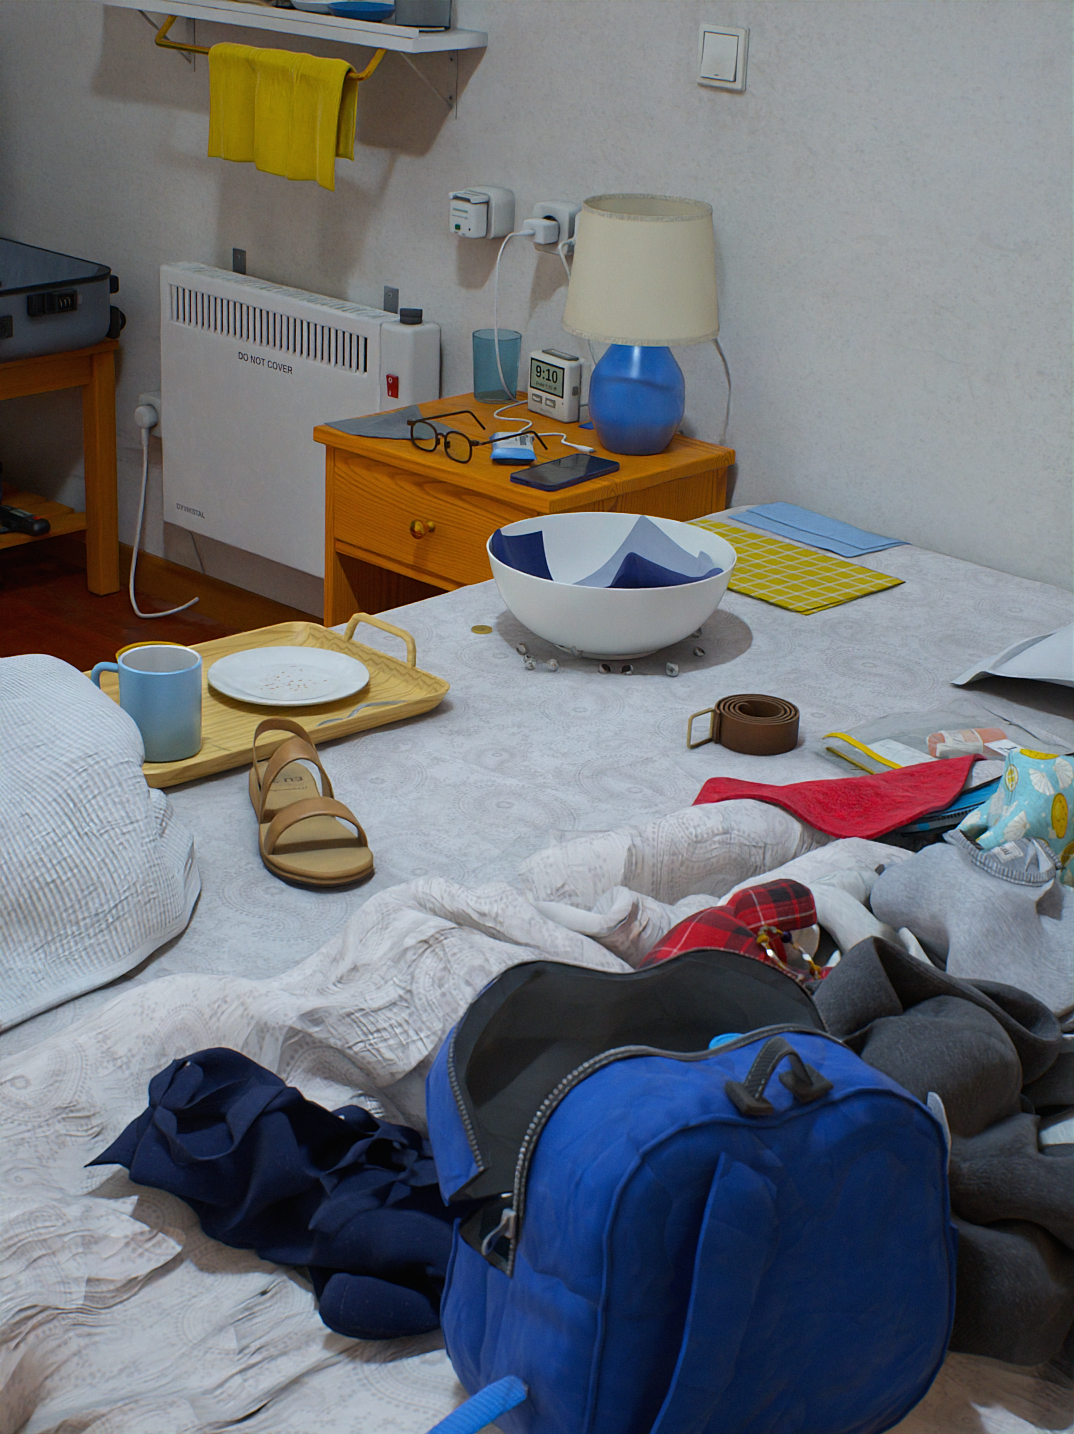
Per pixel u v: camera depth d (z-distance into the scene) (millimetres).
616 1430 1367
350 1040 1793
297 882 2229
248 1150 1664
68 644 4207
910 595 3042
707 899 2026
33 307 4043
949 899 1815
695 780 2482
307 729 2496
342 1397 1529
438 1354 1571
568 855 2066
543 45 3520
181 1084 1685
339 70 3549
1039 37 2973
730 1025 1613
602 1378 1358
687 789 2461
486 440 3427
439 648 2810
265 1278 1642
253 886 2219
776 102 3264
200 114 4070
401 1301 1568
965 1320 1552
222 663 2673
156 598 4441
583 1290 1355
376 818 2368
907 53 3106
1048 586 3090
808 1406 1446
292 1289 1631
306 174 3652
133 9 4123
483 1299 1434
